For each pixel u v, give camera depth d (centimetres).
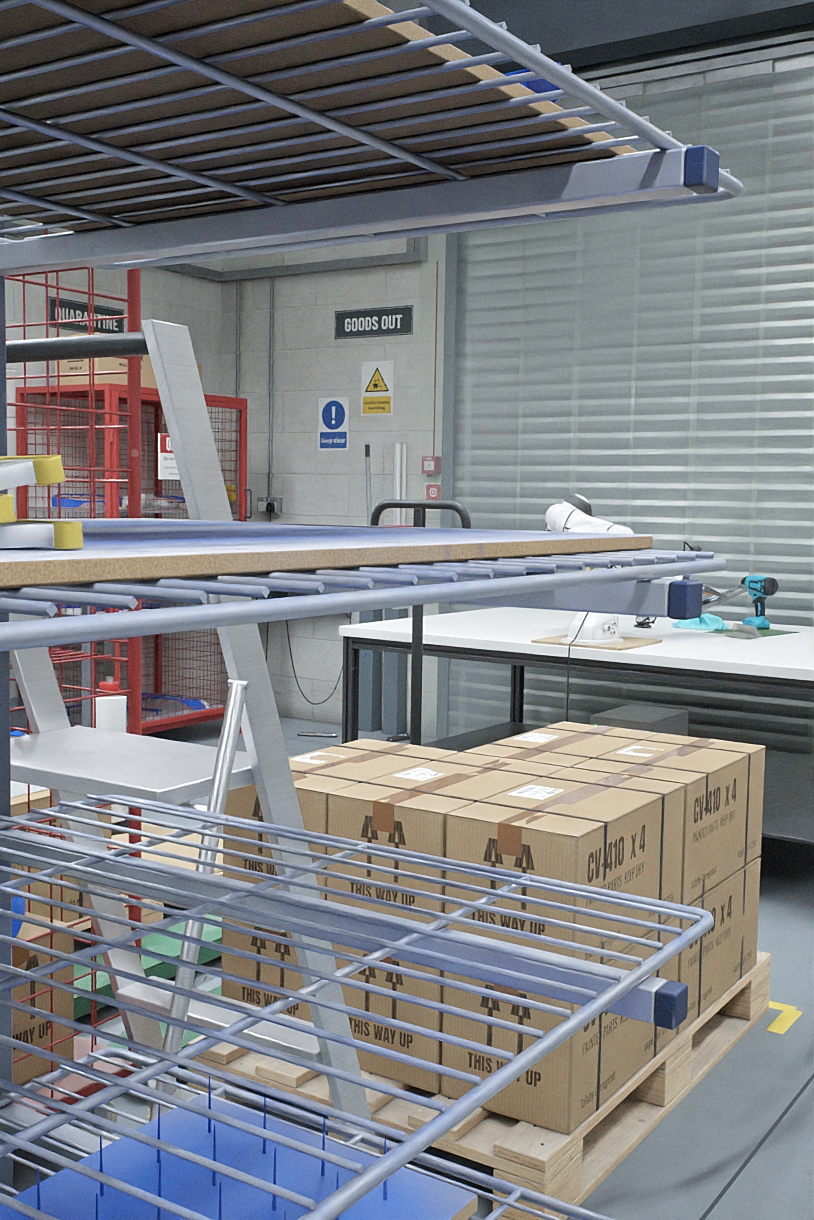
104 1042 290.4
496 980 75.7
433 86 61.0
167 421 150.8
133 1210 83.9
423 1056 237.7
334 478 691.5
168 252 86.9
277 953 255.5
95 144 69.4
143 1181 87.4
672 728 491.3
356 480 683.7
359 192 82.1
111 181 80.8
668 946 74.9
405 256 652.1
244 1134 94.0
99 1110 241.0
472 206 73.3
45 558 40.3
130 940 75.5
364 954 243.6
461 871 88.2
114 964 205.8
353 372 680.2
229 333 725.0
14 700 590.4
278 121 66.5
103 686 407.9
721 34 547.8
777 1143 250.3
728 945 287.6
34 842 94.1
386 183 79.9
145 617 37.2
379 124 66.7
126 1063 241.9
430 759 278.3
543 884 84.9
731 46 558.3
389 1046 241.8
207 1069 57.2
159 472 601.1
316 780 256.2
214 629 674.2
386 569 53.9
